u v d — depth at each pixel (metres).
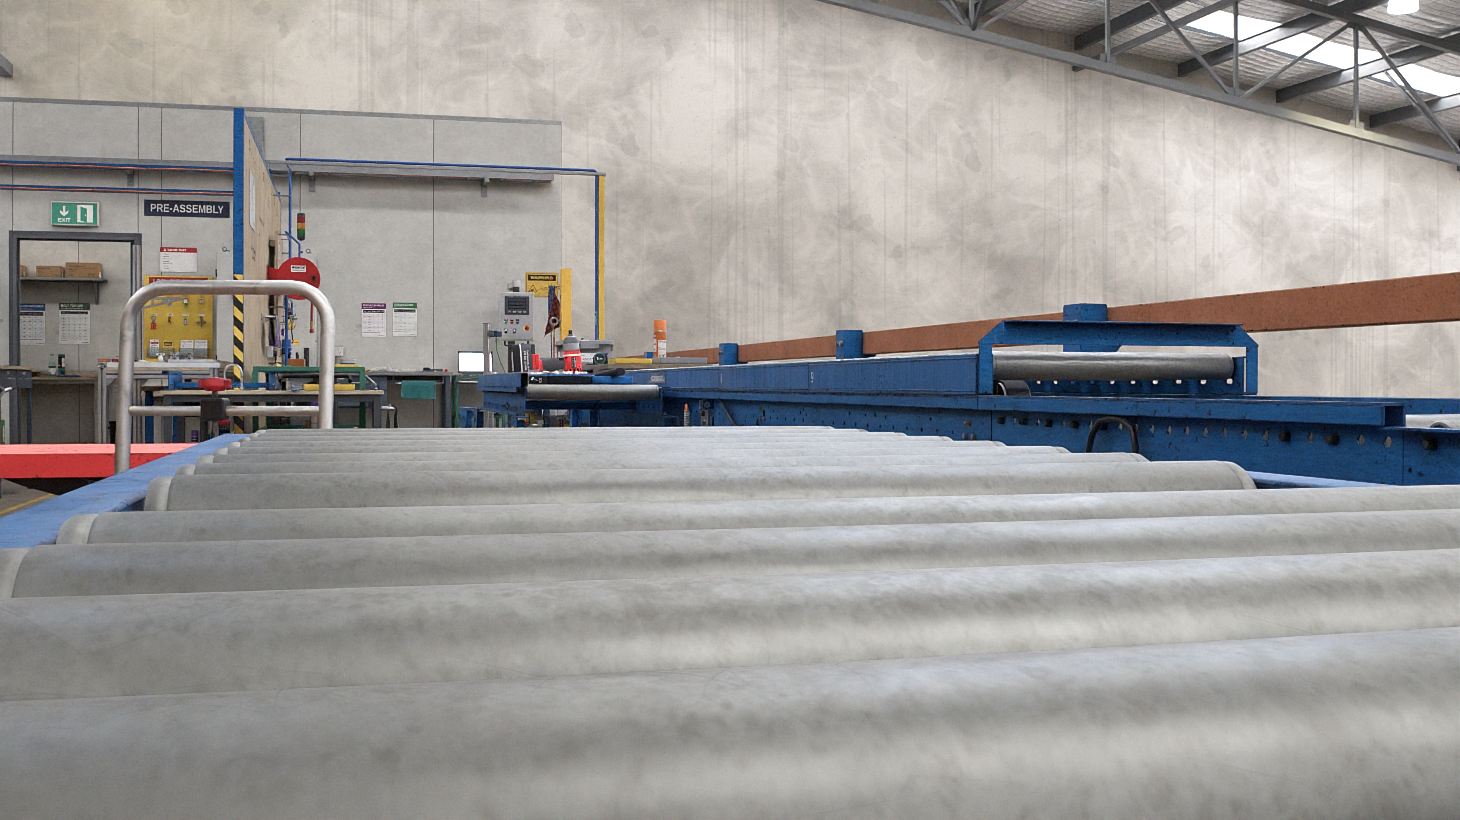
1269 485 0.662
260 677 0.224
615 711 0.163
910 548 0.350
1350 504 0.483
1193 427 1.849
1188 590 0.275
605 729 0.160
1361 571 0.289
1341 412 1.527
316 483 0.560
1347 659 0.191
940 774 0.164
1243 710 0.178
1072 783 0.166
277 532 0.391
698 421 4.528
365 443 0.898
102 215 11.878
